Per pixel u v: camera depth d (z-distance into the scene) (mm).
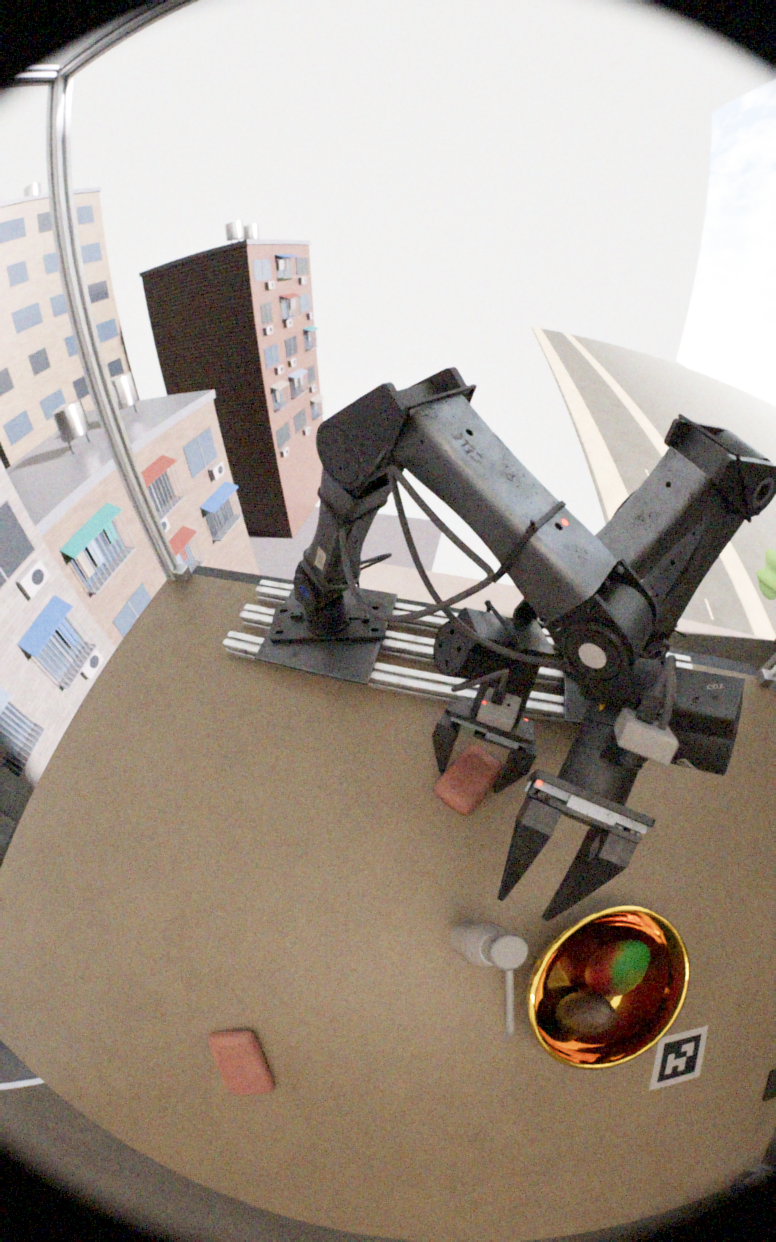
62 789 469
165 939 354
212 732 564
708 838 434
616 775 256
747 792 471
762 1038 188
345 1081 252
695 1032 240
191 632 693
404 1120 214
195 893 404
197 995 310
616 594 251
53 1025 209
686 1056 217
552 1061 260
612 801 244
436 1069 267
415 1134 197
